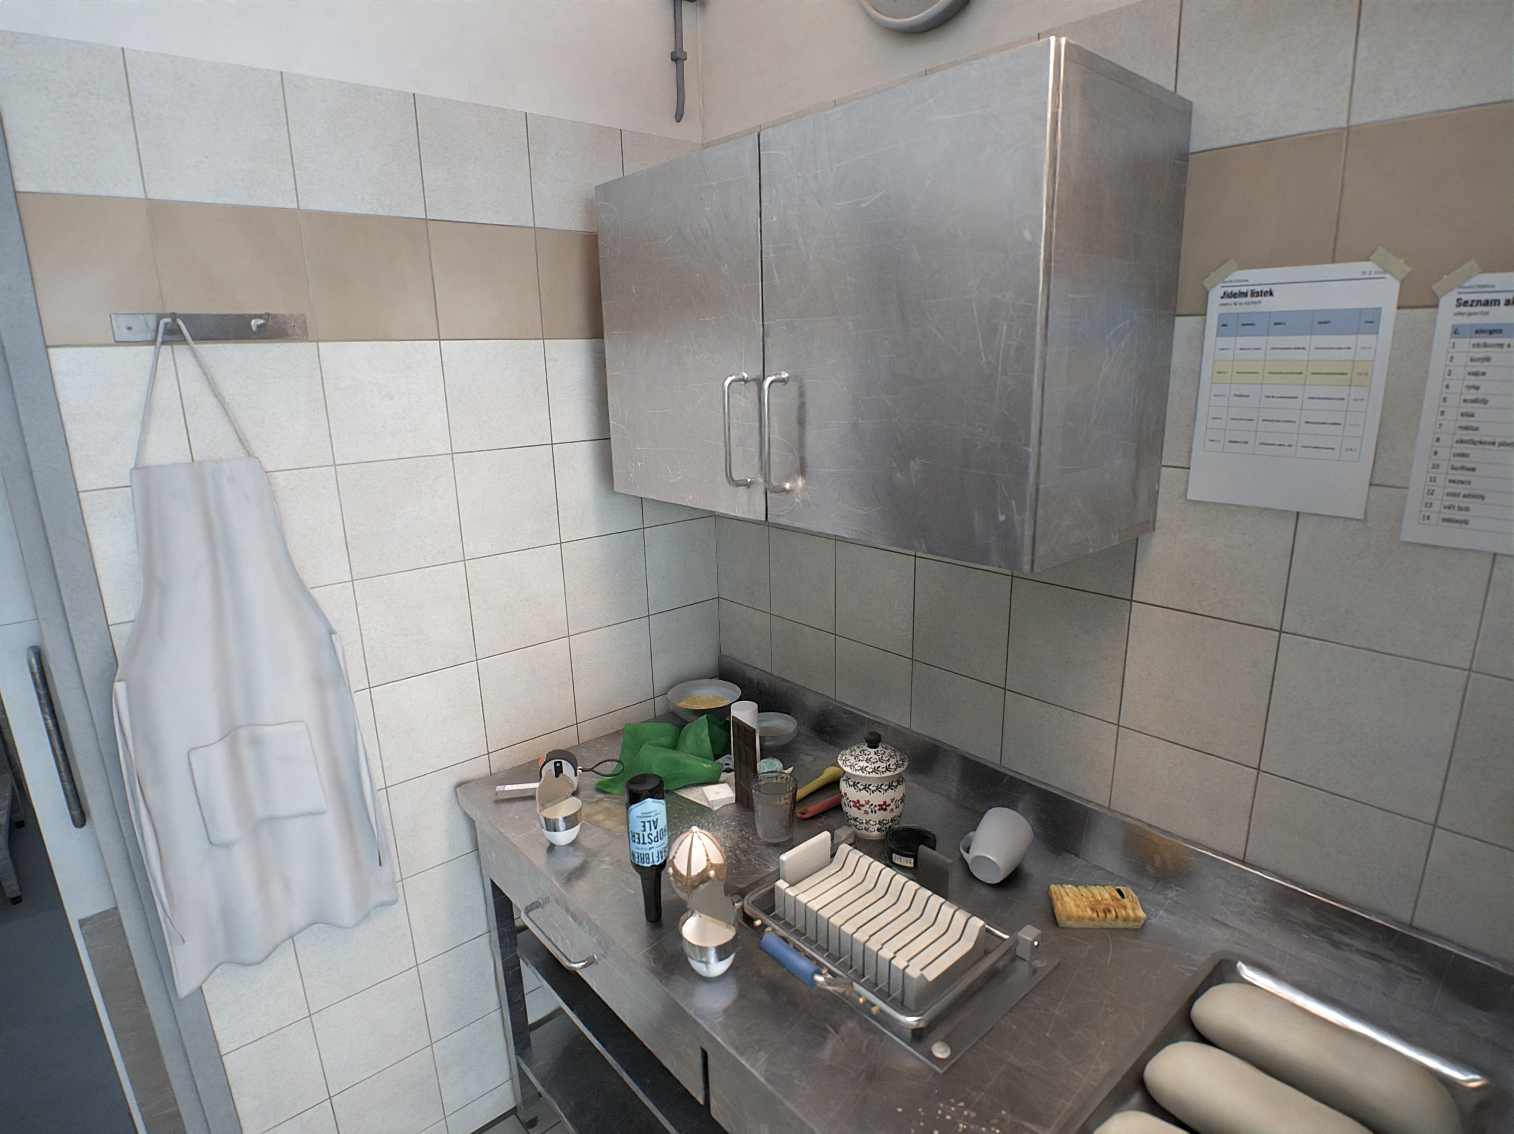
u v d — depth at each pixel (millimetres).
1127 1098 869
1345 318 930
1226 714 1122
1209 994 951
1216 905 1150
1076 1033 966
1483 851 920
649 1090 1335
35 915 2509
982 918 1167
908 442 1019
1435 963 951
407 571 1469
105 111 1071
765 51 1537
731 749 1712
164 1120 1500
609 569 1755
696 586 1924
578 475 1665
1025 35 1155
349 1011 1537
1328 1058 837
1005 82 833
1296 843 1080
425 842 1583
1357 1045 842
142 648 1192
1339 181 909
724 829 1420
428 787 1568
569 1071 1683
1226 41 965
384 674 1473
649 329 1392
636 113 1606
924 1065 929
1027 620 1338
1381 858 1004
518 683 1658
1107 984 1042
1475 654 896
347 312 1325
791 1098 891
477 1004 1726
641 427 1466
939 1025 979
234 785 1284
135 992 1433
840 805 1488
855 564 1610
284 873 1379
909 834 1340
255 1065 1434
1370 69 865
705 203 1222
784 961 1017
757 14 1534
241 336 1225
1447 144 829
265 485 1255
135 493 1134
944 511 998
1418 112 842
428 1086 1680
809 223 1074
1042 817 1351
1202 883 1160
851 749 1389
